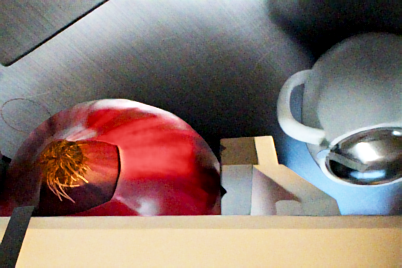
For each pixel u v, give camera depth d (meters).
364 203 0.607
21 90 0.516
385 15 0.398
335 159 0.371
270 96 0.483
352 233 0.098
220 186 0.150
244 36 0.430
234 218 0.107
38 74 0.495
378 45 0.369
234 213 0.147
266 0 0.399
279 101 0.388
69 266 0.100
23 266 0.102
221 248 0.099
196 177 0.149
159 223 0.108
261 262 0.095
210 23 0.423
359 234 0.098
